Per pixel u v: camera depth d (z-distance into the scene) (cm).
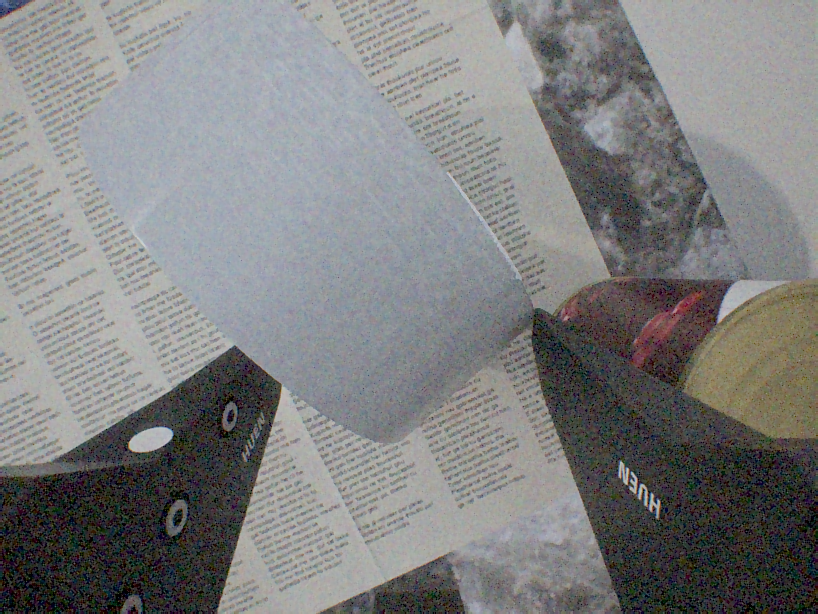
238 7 9.5
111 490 6.3
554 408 11.4
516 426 21.6
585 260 21.2
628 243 21.3
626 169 21.1
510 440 21.6
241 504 10.1
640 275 21.4
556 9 20.5
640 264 21.4
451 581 22.0
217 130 8.7
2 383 20.8
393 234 9.0
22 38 19.9
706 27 17.0
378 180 8.7
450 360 11.1
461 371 11.9
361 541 21.7
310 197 8.7
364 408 10.5
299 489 21.5
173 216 8.7
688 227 21.3
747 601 5.8
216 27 9.5
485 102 20.7
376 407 10.7
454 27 20.4
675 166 21.1
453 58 20.5
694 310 12.4
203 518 8.6
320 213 8.7
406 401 11.2
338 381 9.8
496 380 21.4
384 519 21.7
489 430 21.6
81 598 5.7
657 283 16.4
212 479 8.9
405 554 21.8
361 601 21.9
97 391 20.9
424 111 20.6
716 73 17.6
